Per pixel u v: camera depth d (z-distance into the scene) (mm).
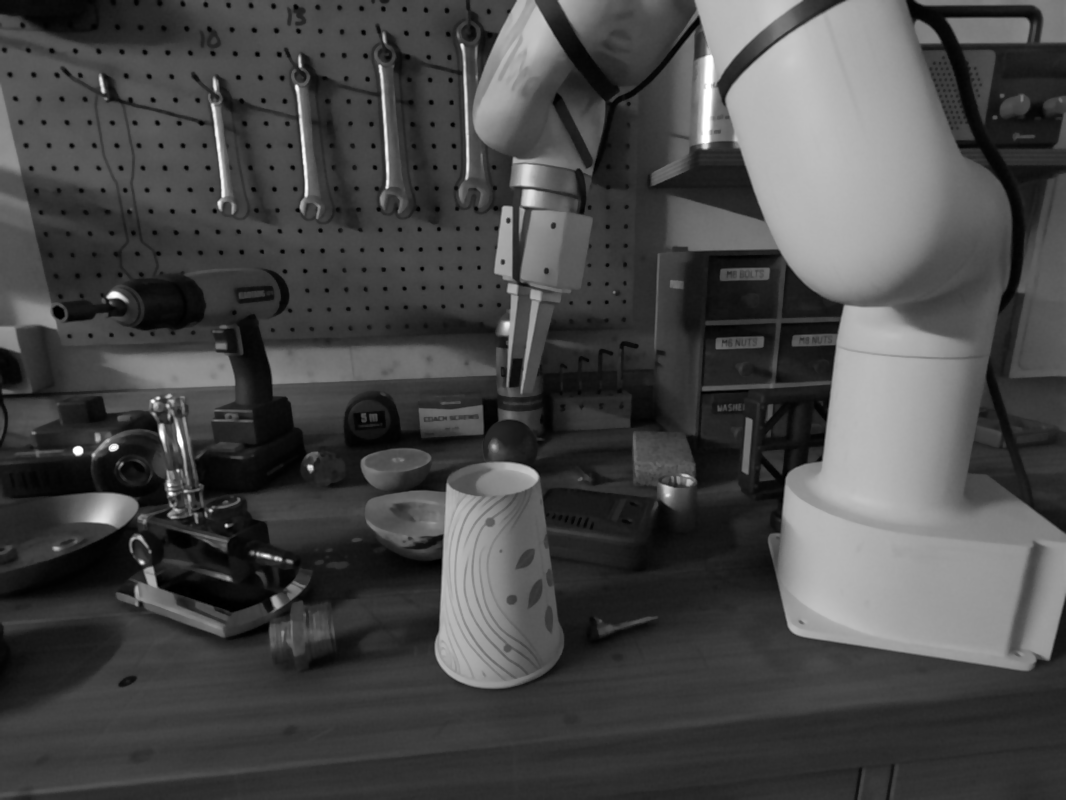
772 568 422
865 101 229
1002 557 305
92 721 291
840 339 354
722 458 655
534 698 300
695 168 611
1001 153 626
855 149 233
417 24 673
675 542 464
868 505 342
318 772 265
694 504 479
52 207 680
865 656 327
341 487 591
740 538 468
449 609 315
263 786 264
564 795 285
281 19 657
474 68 677
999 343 828
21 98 649
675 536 474
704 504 534
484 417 803
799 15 236
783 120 250
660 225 788
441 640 328
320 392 769
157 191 688
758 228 803
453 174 718
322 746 273
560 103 472
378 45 674
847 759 299
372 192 714
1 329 693
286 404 646
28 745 277
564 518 442
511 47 434
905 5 227
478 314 766
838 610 347
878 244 238
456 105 699
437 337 793
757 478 453
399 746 272
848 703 293
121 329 722
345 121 690
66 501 500
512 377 594
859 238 241
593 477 582
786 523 386
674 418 732
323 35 665
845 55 230
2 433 707
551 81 433
